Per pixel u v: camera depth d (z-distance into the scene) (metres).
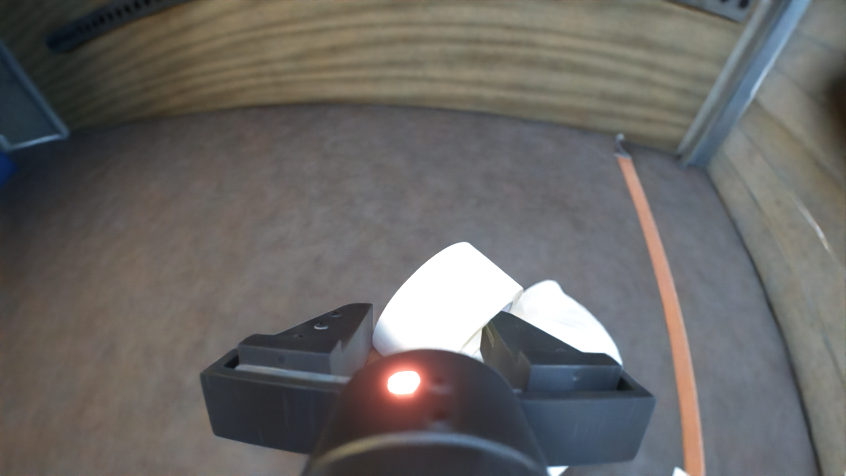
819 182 0.323
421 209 0.578
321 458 0.051
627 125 0.676
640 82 0.576
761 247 0.457
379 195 0.604
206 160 0.736
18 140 1.169
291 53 0.720
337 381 0.096
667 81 0.548
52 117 0.984
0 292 0.546
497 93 0.718
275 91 0.829
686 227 0.539
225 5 0.609
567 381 0.094
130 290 0.516
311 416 0.091
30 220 0.712
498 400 0.064
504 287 0.163
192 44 0.707
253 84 0.814
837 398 0.267
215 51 0.726
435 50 0.660
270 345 0.101
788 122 0.370
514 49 0.613
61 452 0.346
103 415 0.384
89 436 0.364
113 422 0.379
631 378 0.095
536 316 0.397
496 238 0.533
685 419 0.347
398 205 0.586
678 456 0.323
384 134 0.727
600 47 0.547
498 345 0.137
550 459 0.089
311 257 0.529
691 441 0.330
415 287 0.162
